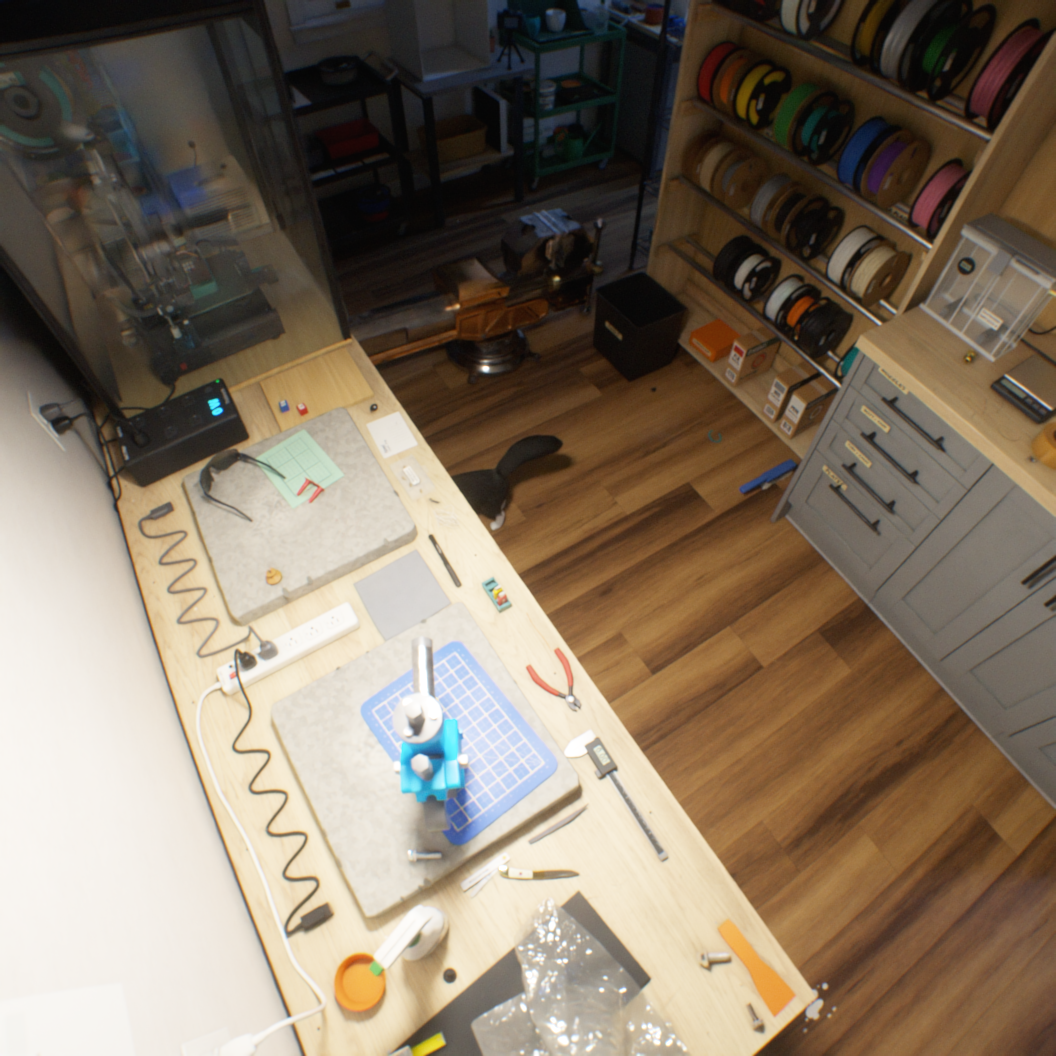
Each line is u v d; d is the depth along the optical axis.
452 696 1.120
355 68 2.716
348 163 2.945
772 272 2.343
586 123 3.856
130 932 0.652
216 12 0.993
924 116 1.656
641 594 2.184
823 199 1.974
